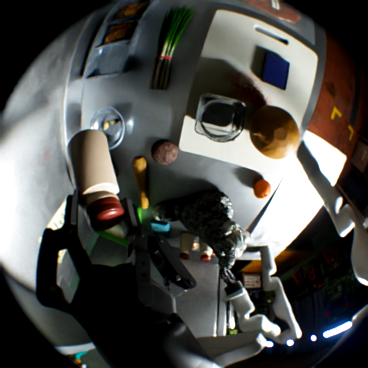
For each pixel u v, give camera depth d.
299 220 0.717
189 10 0.105
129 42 0.166
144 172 0.401
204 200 0.439
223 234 0.345
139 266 0.089
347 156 1.008
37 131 0.152
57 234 0.063
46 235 0.052
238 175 0.414
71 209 0.083
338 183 1.278
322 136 0.985
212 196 0.445
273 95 0.246
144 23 0.125
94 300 0.052
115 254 0.626
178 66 0.238
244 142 0.336
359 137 0.769
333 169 0.478
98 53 0.167
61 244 0.064
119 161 0.414
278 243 0.874
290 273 3.308
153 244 0.123
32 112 0.102
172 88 0.276
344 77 0.385
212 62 0.217
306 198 0.610
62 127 0.251
